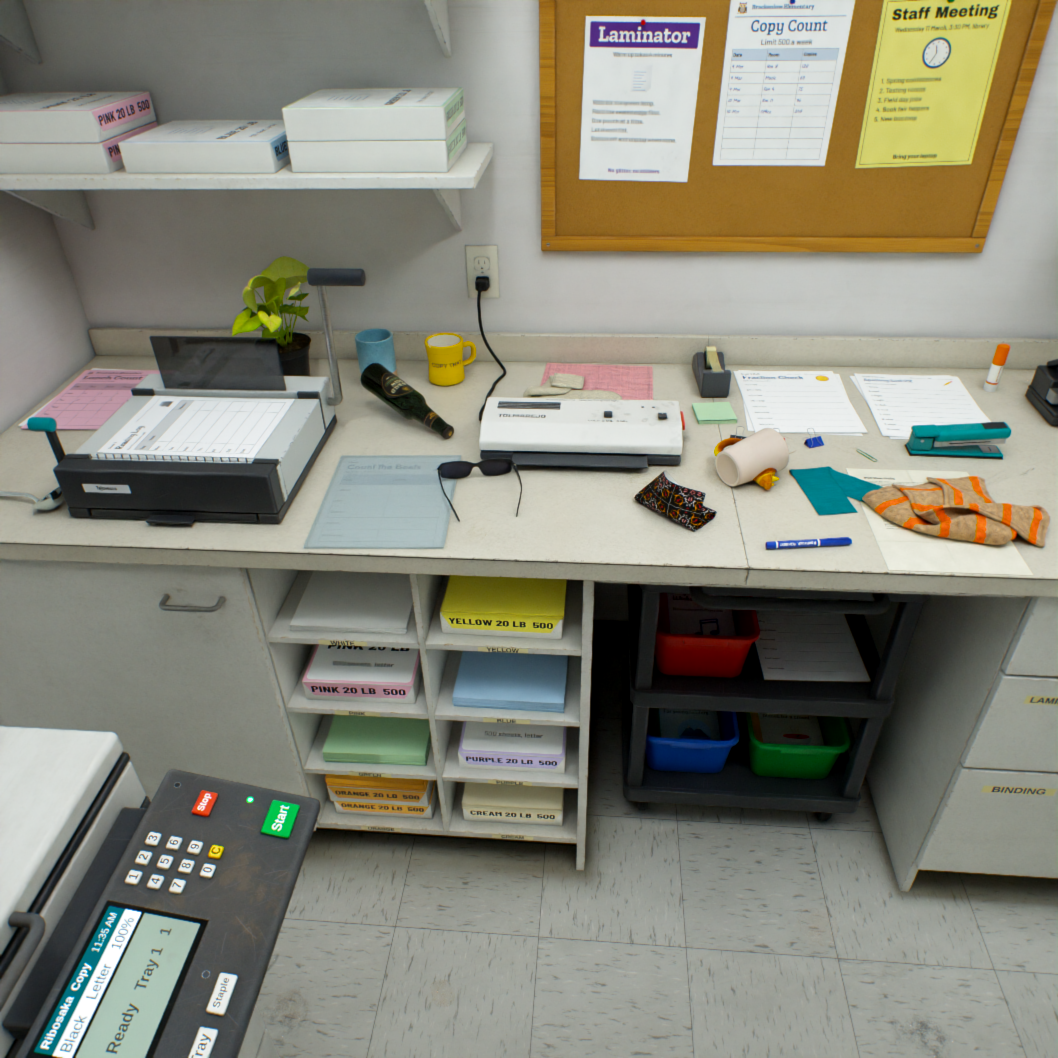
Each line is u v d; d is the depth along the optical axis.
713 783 1.879
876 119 1.566
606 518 1.391
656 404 1.574
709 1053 1.547
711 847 1.893
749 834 1.918
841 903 1.778
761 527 1.360
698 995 1.631
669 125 1.602
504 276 1.817
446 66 1.587
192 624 1.475
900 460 1.520
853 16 1.475
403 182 1.441
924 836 1.680
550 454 1.522
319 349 1.931
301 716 1.699
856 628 1.830
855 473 1.486
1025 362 1.806
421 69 1.593
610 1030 1.583
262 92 1.641
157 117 1.685
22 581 1.449
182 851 0.827
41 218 1.791
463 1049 1.562
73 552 1.377
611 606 2.348
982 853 1.666
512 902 1.797
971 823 1.614
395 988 1.655
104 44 1.615
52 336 1.839
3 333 1.688
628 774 1.843
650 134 1.614
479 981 1.663
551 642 1.475
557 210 1.714
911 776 1.756
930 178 1.619
